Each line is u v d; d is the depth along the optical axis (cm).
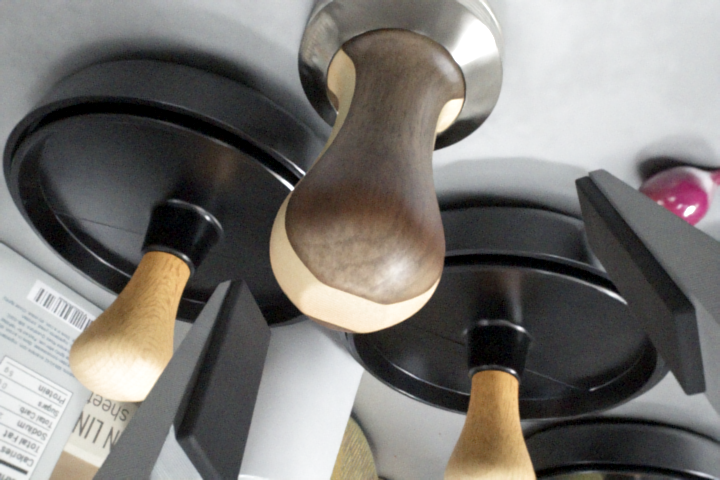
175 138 20.0
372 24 15.9
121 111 18.5
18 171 21.4
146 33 19.5
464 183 22.0
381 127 14.3
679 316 5.8
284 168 19.5
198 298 27.7
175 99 18.3
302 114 20.9
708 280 5.8
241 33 18.9
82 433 40.6
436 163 21.5
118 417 42.9
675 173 18.9
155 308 20.3
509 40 17.4
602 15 16.3
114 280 26.9
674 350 6.1
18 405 29.9
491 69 16.6
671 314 5.8
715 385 5.9
